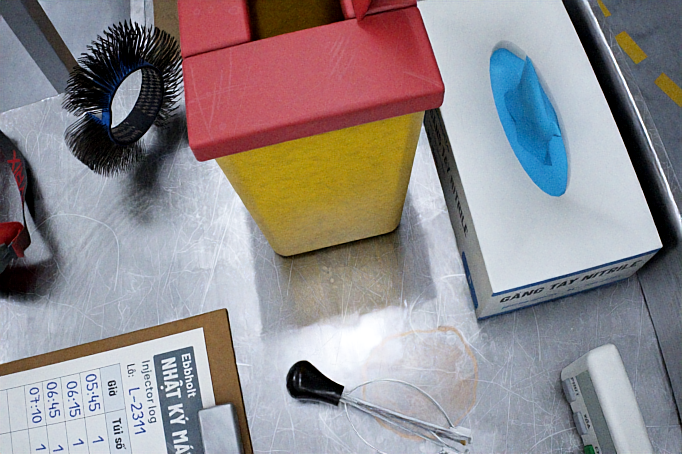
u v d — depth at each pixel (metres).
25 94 1.609
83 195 0.473
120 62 0.411
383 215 0.405
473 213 0.376
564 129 0.396
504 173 0.385
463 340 0.414
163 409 0.406
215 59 0.284
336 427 0.398
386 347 0.416
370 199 0.375
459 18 0.431
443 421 0.395
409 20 0.285
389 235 0.444
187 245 0.452
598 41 0.407
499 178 0.384
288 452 0.394
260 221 0.373
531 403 0.395
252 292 0.436
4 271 0.454
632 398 0.328
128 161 0.471
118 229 0.460
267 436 0.399
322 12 0.441
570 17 0.443
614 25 1.561
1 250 0.411
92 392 0.412
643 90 1.482
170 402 0.407
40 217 0.469
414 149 0.333
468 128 0.398
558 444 0.384
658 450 0.375
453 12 0.433
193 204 0.464
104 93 0.407
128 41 0.404
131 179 0.475
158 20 1.318
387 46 0.280
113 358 0.420
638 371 0.396
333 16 0.446
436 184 0.456
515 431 0.389
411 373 0.408
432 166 0.462
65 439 0.401
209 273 0.443
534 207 0.375
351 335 0.420
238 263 0.444
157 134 0.489
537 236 0.368
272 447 0.396
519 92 0.396
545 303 0.419
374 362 0.412
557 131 0.359
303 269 0.439
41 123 0.503
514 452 0.384
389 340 0.417
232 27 0.290
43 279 0.450
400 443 0.392
